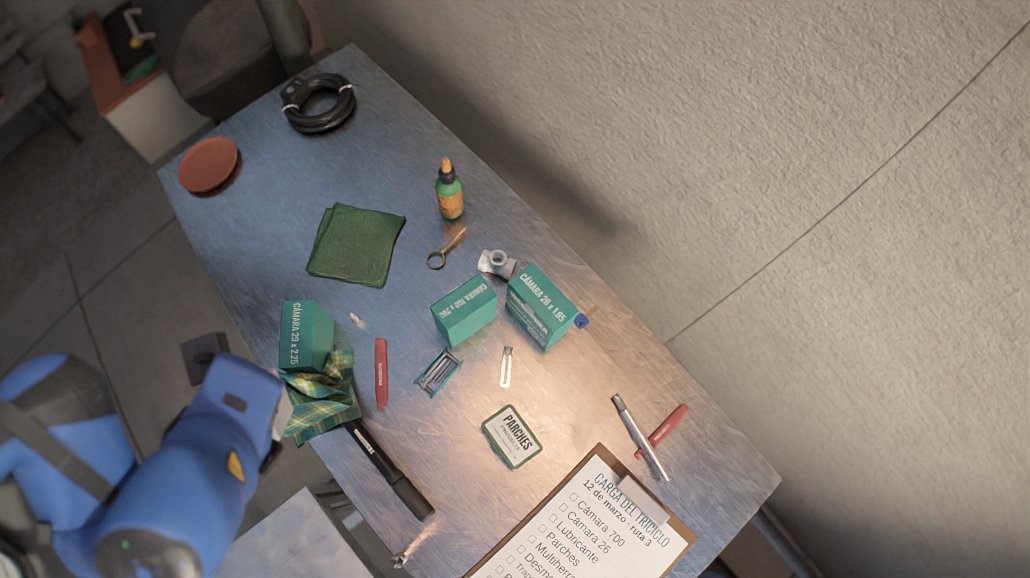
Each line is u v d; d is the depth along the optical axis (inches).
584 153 43.97
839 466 38.46
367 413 28.15
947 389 23.14
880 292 24.86
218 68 39.90
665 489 26.55
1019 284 15.65
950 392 23.00
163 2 36.32
